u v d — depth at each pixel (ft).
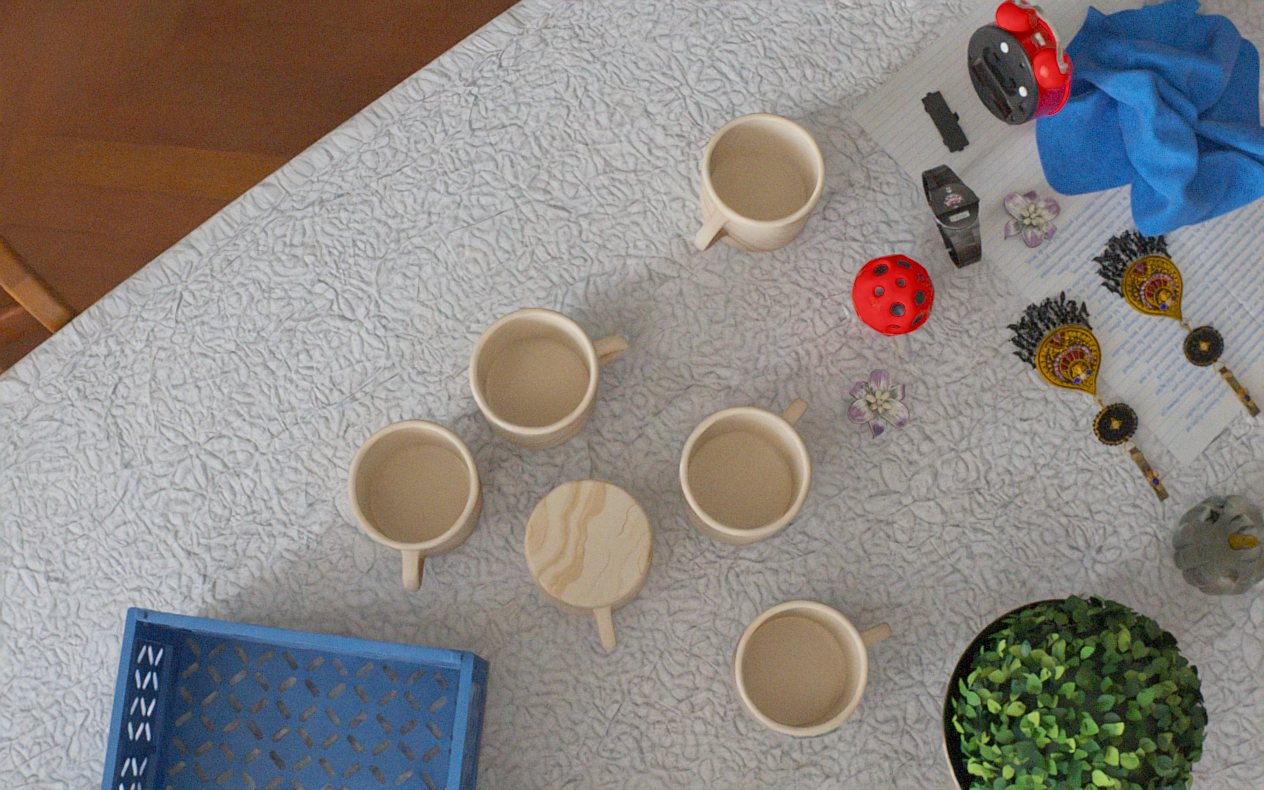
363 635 3.455
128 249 6.291
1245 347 3.641
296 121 6.453
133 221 6.327
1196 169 3.637
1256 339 3.647
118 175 6.388
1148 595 3.471
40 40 6.584
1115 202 3.751
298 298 3.674
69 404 3.598
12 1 6.646
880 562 3.500
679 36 3.872
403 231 3.722
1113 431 3.563
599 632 3.322
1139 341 3.646
